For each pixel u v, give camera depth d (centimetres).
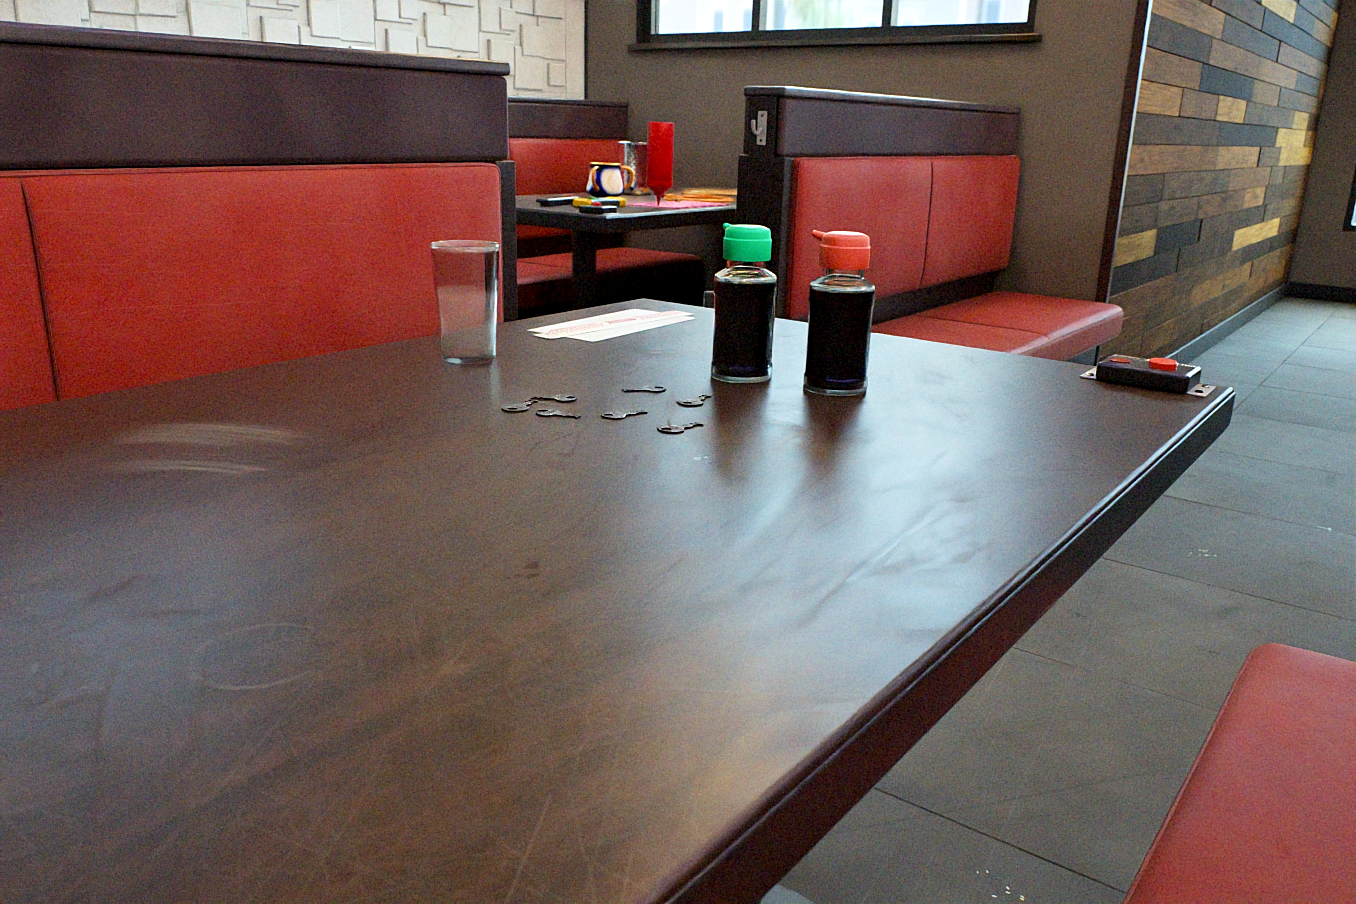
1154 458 82.9
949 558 61.8
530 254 427.2
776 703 45.7
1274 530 277.8
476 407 91.4
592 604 54.7
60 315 119.8
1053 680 198.2
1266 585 243.1
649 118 448.0
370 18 372.0
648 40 444.7
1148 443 86.3
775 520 67.0
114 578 56.0
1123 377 106.1
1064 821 157.3
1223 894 75.9
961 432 87.9
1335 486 314.8
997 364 114.2
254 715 43.7
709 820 37.9
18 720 42.7
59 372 121.1
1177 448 88.1
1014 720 184.3
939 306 338.9
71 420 84.3
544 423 87.1
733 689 46.8
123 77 123.2
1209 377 455.5
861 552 62.3
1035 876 145.4
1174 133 384.6
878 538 64.6
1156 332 423.2
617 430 85.7
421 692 45.8
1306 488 312.3
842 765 43.7
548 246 434.5
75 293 120.5
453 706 44.8
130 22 309.0
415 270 158.6
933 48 368.0
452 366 106.2
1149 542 267.2
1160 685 197.4
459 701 45.2
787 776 40.7
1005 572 60.1
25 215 115.2
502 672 47.7
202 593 54.6
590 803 38.6
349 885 34.1
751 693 46.5
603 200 306.8
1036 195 358.2
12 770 39.5
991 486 74.7
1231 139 467.5
